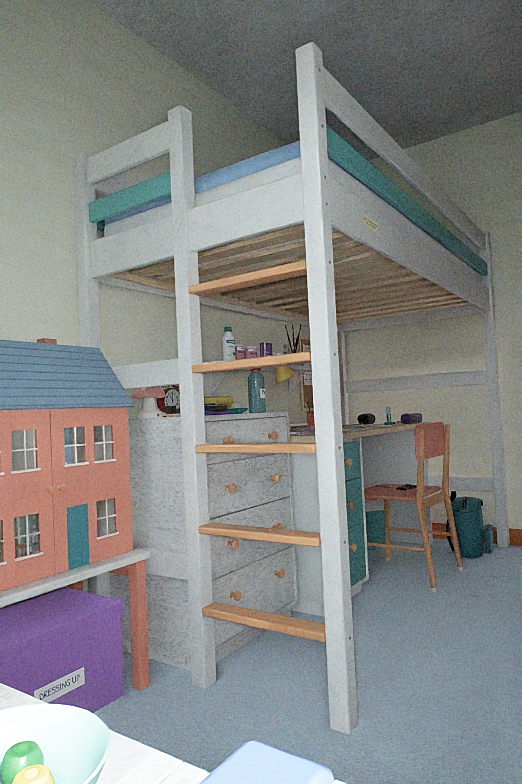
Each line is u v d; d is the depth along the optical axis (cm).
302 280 233.1
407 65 259.7
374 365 354.5
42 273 186.5
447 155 328.9
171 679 168.4
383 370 351.0
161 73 241.6
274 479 202.8
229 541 182.2
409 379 332.4
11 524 135.6
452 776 118.5
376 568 274.0
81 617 149.4
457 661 171.2
